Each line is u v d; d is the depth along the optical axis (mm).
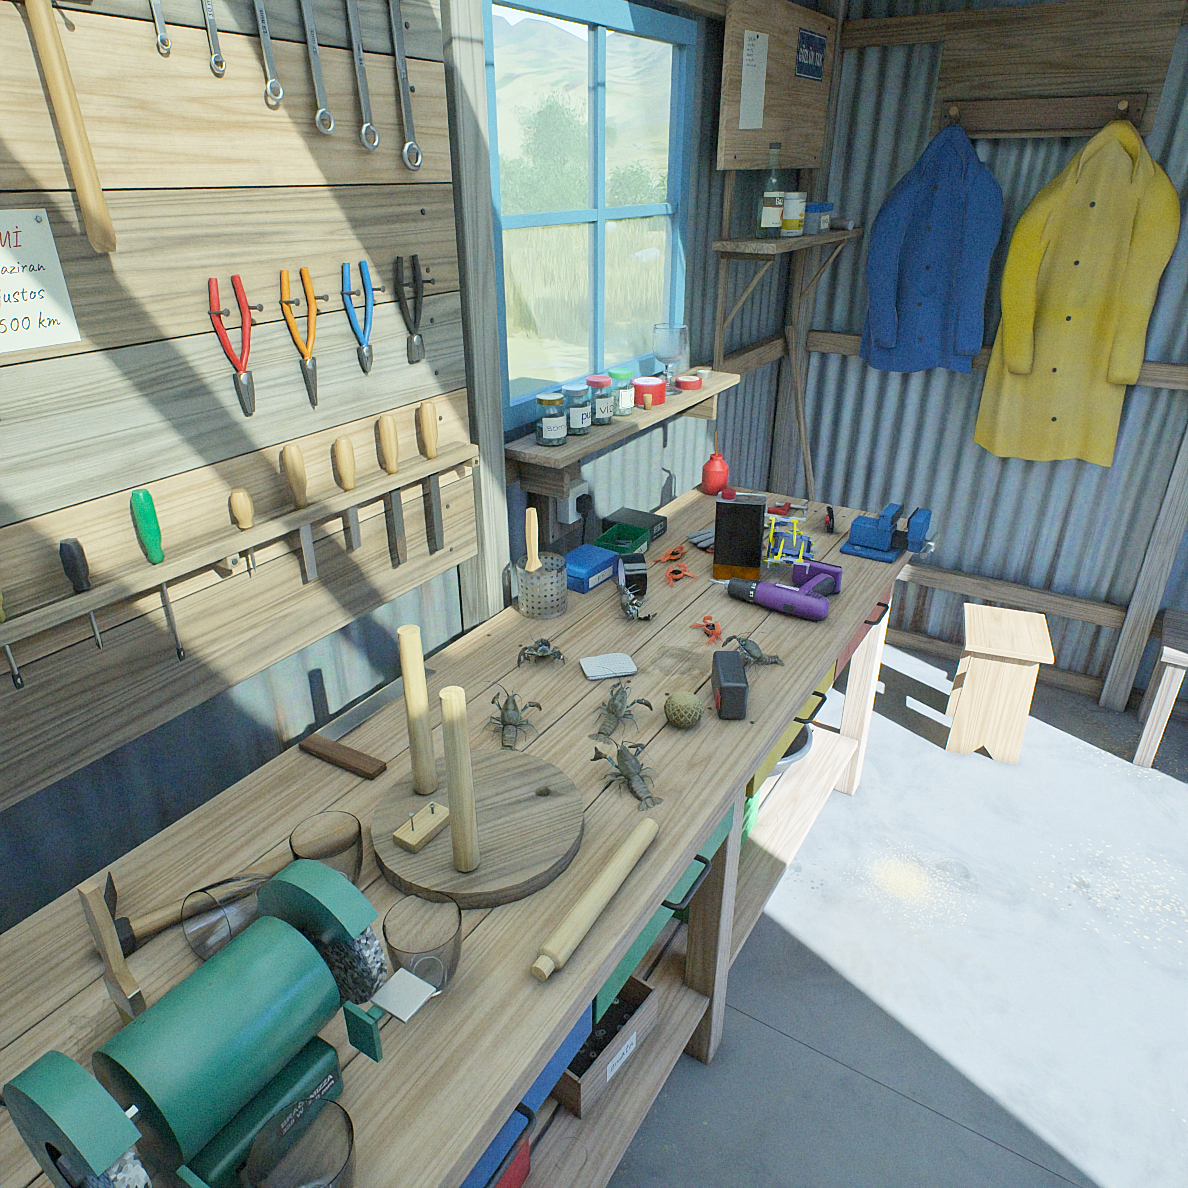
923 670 3286
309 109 1193
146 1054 718
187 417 1146
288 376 1267
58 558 1048
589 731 1451
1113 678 3009
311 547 1341
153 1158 809
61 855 1244
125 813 1319
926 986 2029
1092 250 2533
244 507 1206
